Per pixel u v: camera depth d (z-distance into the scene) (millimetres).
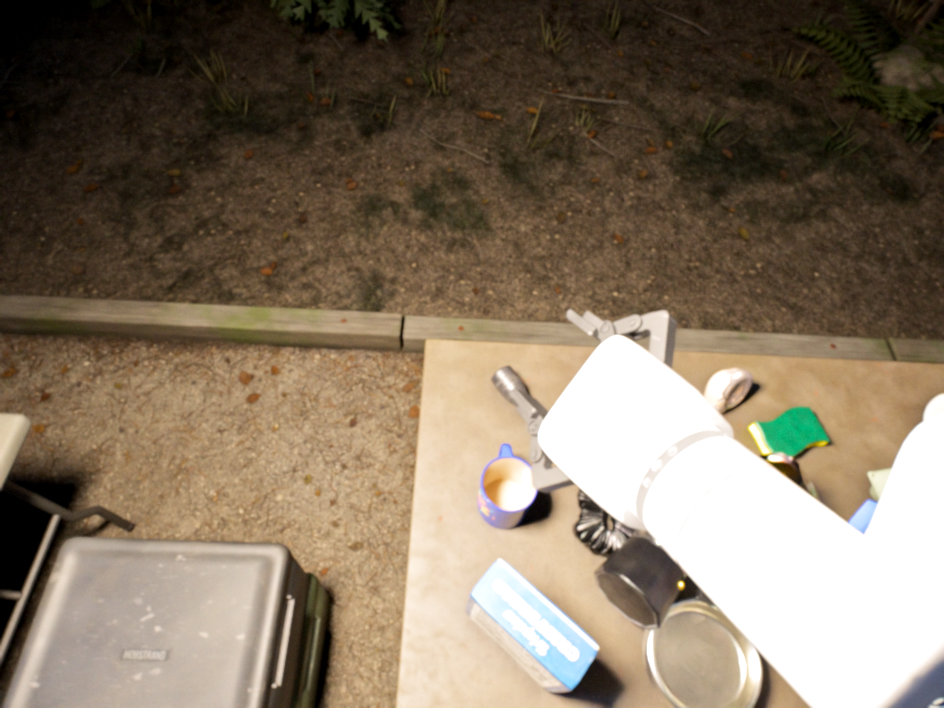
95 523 1790
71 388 2030
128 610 1126
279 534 1785
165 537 1772
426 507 892
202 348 2132
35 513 1797
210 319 2067
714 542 288
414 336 2056
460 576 840
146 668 1075
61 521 1791
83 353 2110
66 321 2066
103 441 1932
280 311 2093
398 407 2023
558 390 1005
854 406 1002
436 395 995
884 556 256
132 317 2064
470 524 880
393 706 1554
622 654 791
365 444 1948
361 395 2045
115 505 1821
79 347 2123
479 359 1035
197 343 2143
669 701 721
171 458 1906
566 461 396
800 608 248
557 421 415
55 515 1440
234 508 1820
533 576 842
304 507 1831
